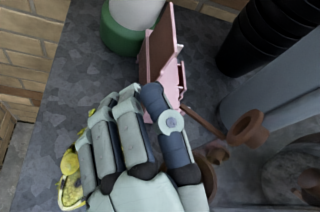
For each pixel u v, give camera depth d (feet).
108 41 0.999
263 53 0.955
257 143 0.417
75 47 1.004
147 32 0.877
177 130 0.346
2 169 3.220
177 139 0.343
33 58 1.952
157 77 0.698
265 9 0.837
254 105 0.824
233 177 0.995
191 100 1.088
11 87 2.503
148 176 0.308
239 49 1.018
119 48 1.000
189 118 1.044
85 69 0.977
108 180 0.329
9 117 3.221
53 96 0.887
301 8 0.753
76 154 0.553
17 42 1.767
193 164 0.346
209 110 1.098
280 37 0.865
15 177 3.231
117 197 0.312
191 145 0.992
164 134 0.347
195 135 1.018
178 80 0.832
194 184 0.339
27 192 0.737
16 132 3.464
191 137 1.008
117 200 0.312
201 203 0.324
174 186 0.328
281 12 0.798
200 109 1.084
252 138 0.397
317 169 0.447
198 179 0.343
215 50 1.279
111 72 1.011
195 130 1.029
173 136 0.342
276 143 1.149
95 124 0.391
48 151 0.804
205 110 1.091
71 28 1.037
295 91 0.675
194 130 1.027
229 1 1.298
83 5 1.111
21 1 1.399
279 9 0.797
